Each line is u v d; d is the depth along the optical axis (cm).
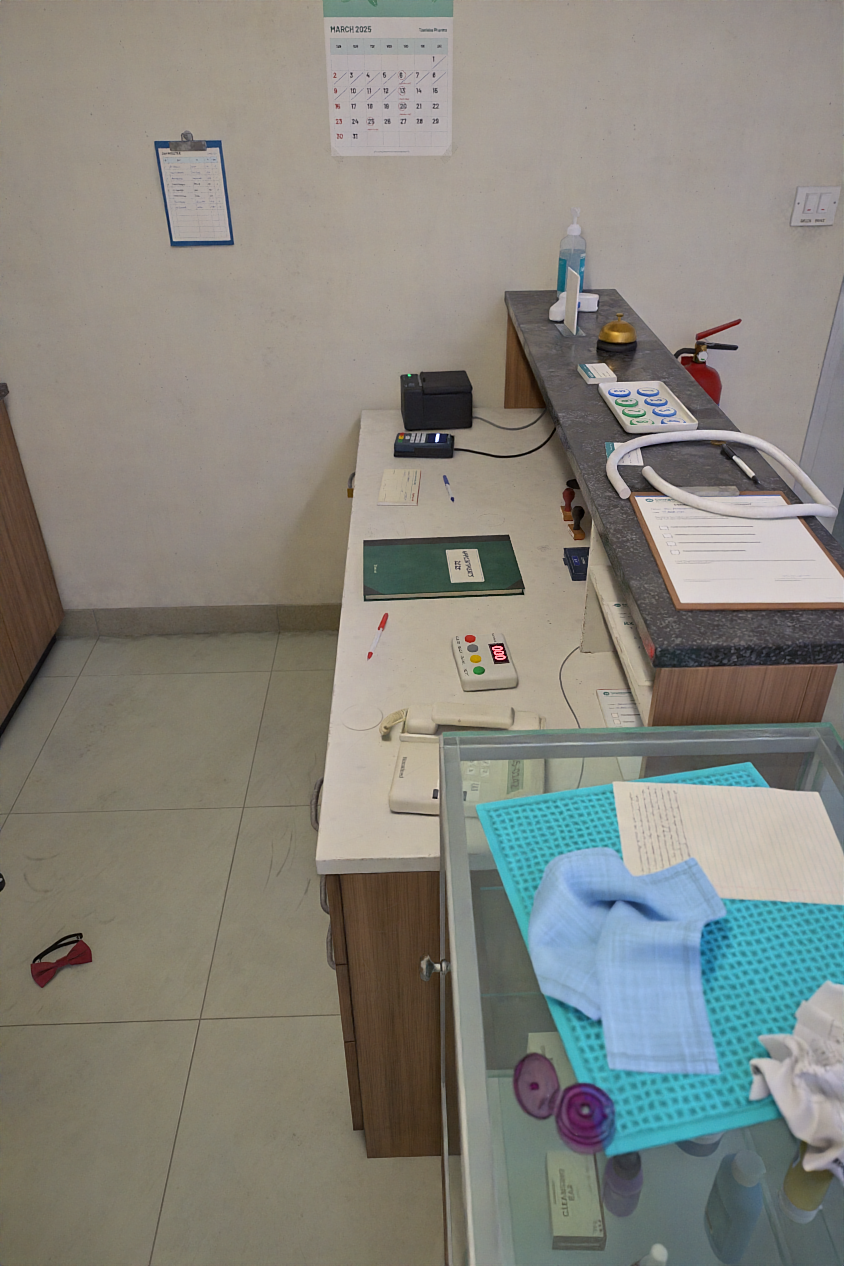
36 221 228.6
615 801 90.6
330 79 213.2
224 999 183.7
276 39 208.6
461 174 225.3
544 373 179.0
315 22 207.0
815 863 83.5
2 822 226.3
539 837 86.6
